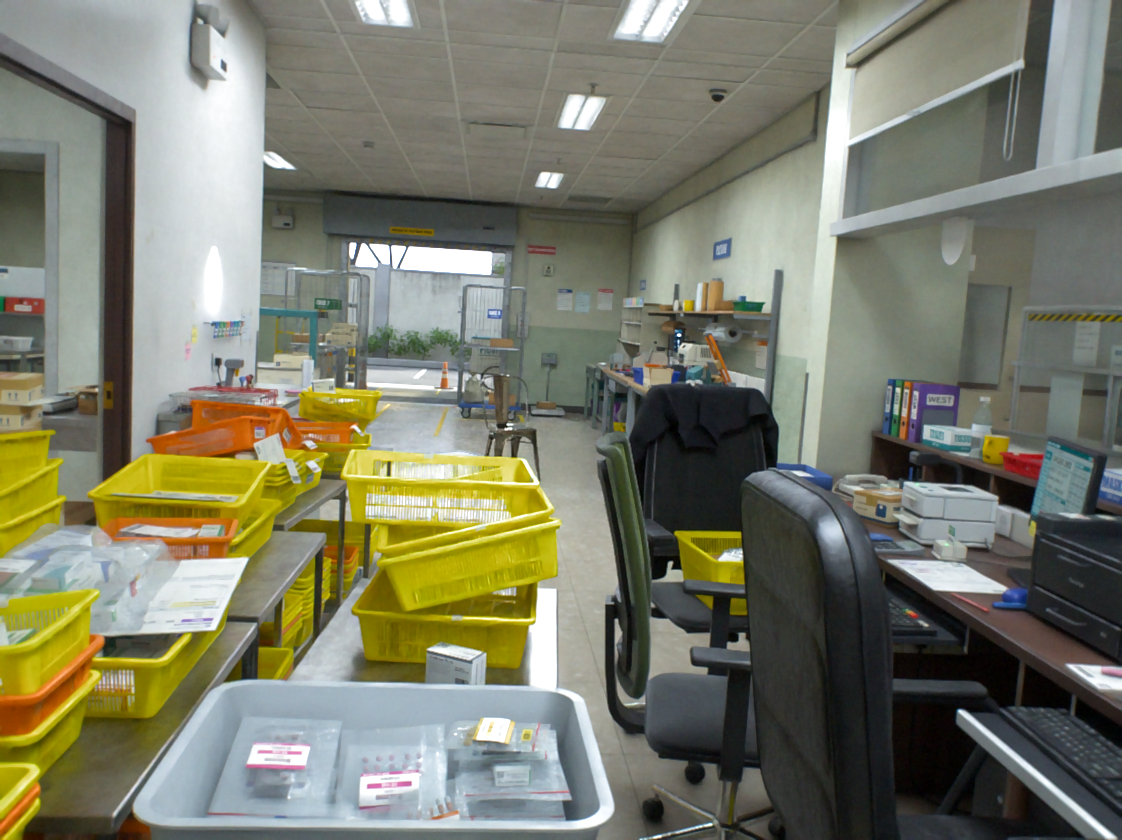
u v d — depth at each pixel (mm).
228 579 1697
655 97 6381
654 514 3310
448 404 13837
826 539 1345
